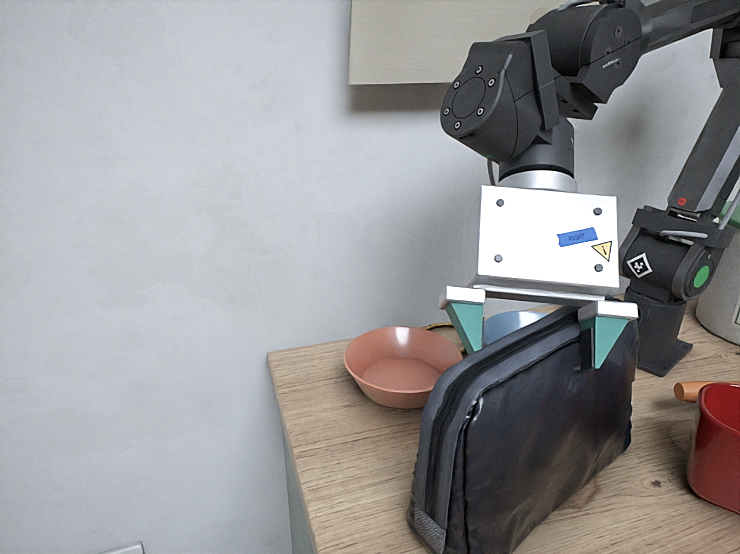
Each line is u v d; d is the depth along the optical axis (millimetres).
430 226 679
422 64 538
